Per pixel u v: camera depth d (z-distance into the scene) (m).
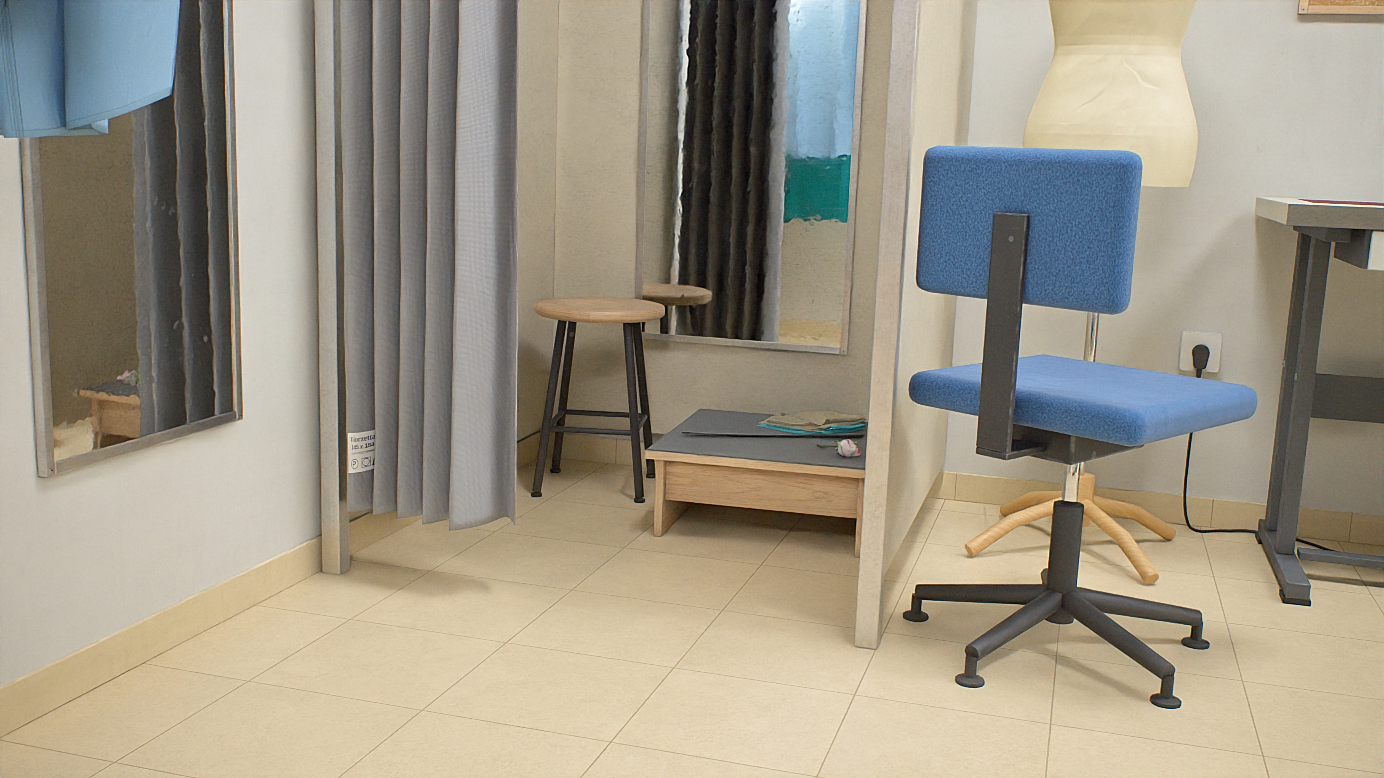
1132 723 2.046
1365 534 3.080
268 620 2.348
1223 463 3.153
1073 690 2.166
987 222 2.100
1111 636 2.210
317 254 2.532
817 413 3.239
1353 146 2.966
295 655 2.194
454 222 2.410
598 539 2.903
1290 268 3.043
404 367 2.448
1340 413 2.967
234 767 1.799
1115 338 3.178
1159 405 2.056
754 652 2.280
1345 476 3.080
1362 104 2.948
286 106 2.396
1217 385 2.252
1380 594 2.719
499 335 2.459
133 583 2.111
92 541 2.014
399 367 2.505
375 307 2.448
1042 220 2.028
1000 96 3.166
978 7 3.148
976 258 2.121
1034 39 3.124
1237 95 3.018
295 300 2.475
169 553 2.189
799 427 3.116
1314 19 2.949
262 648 2.219
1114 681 2.210
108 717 1.938
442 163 2.372
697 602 2.522
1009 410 2.090
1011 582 2.710
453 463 2.419
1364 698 2.176
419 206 2.415
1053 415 2.090
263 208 2.356
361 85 2.415
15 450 1.852
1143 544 3.016
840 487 2.841
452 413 2.403
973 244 2.123
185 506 2.218
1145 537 3.074
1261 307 3.074
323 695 2.041
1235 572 2.832
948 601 2.579
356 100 2.412
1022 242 2.044
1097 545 2.995
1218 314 3.103
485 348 2.426
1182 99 2.686
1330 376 2.961
